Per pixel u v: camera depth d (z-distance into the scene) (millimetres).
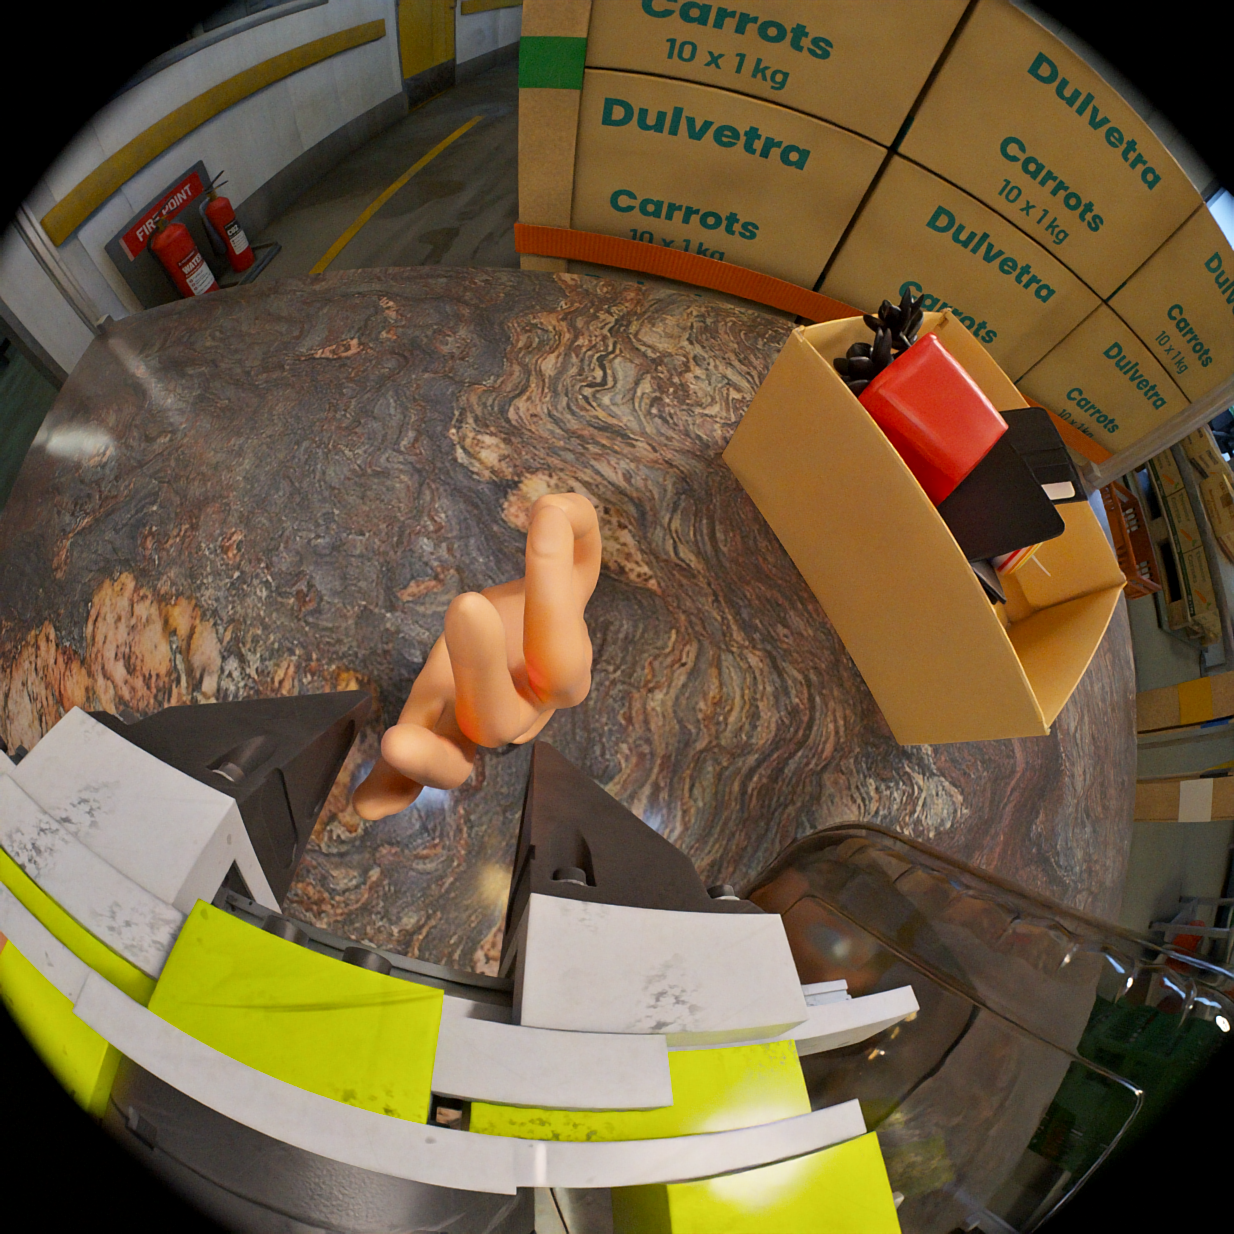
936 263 304
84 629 185
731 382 298
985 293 312
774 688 246
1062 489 166
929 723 214
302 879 184
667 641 244
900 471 166
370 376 263
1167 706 305
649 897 67
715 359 302
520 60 171
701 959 56
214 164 775
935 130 174
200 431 236
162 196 617
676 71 185
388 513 241
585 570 167
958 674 183
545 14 131
